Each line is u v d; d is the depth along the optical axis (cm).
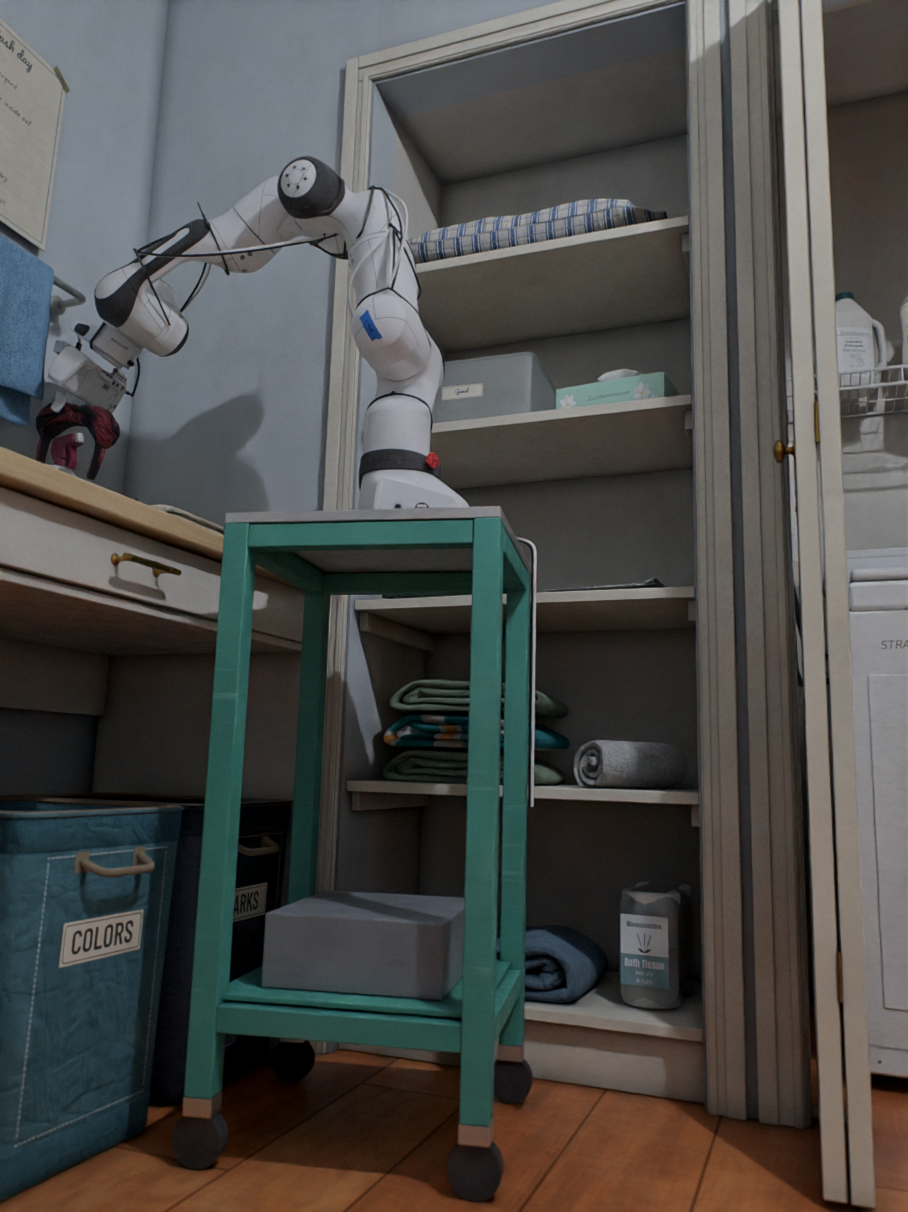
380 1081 161.7
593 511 217.8
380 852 199.5
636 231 183.6
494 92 213.2
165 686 198.9
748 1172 128.8
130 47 225.9
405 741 191.0
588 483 219.4
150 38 233.0
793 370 137.4
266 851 163.9
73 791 199.8
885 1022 163.8
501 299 210.8
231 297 216.1
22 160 190.5
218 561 161.2
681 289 204.3
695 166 178.5
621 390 188.5
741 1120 148.1
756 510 163.3
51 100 198.5
